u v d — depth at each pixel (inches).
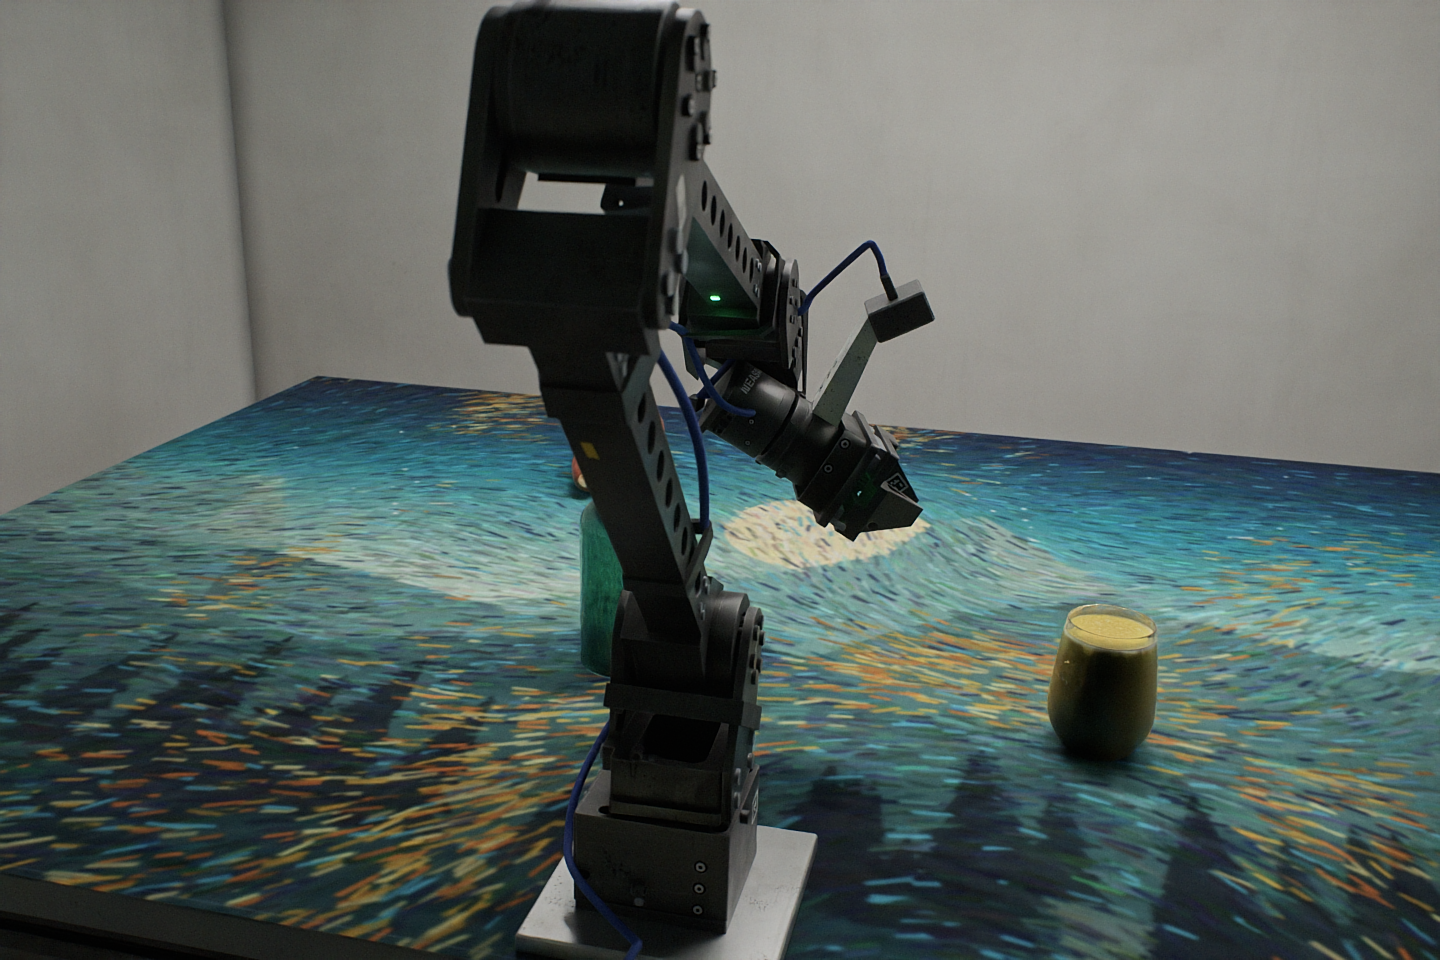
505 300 20.02
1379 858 36.46
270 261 91.95
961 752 41.37
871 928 33.03
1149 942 32.78
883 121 80.26
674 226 20.45
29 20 70.63
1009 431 84.24
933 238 81.69
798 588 53.45
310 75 87.29
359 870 34.79
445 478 65.54
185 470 65.72
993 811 38.22
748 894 33.35
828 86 80.35
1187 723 43.51
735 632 31.91
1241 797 39.27
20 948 35.58
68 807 37.25
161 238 83.22
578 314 19.99
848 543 58.39
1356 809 38.80
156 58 81.12
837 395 38.01
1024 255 80.81
